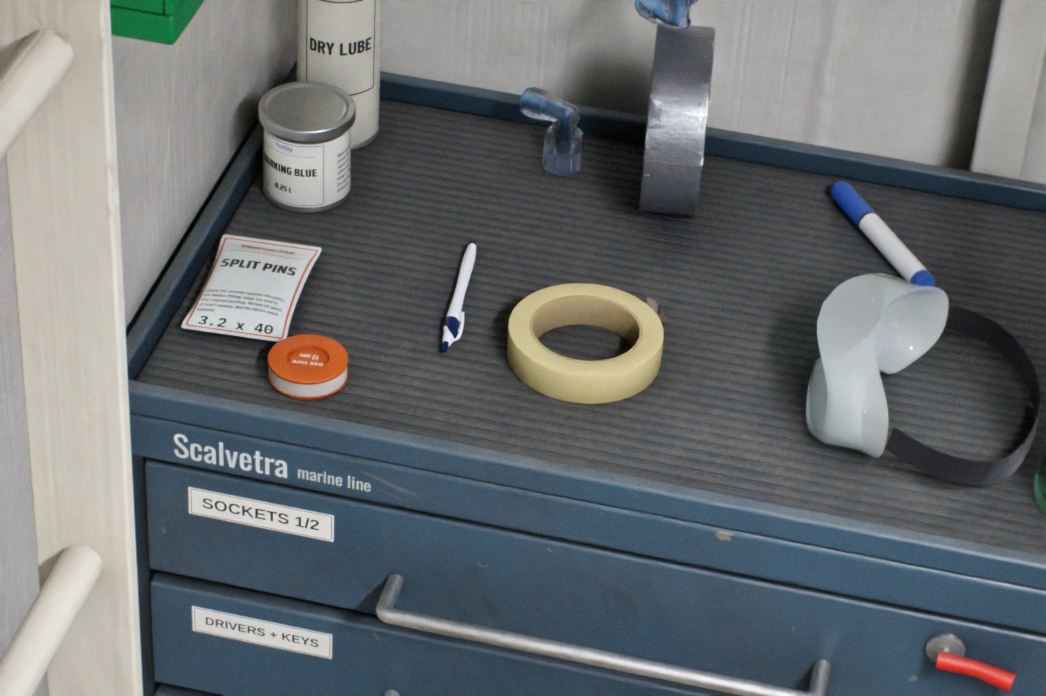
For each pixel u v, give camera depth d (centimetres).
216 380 177.7
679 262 192.3
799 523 166.7
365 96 199.8
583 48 211.7
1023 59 195.2
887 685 173.4
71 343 118.2
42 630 120.9
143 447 176.2
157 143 180.1
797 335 185.6
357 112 200.1
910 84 206.6
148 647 190.3
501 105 206.7
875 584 168.2
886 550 166.4
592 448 173.9
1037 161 208.0
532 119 206.8
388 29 215.0
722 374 181.3
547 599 176.0
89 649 129.9
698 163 188.5
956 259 194.5
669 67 188.4
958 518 170.1
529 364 177.8
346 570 178.8
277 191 194.2
